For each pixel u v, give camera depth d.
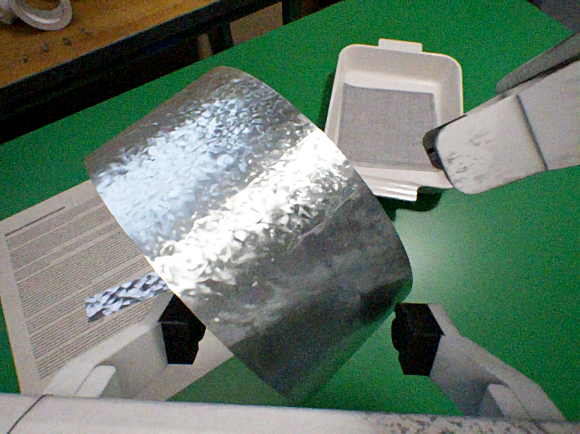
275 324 0.082
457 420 0.061
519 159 0.068
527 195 0.563
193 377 0.448
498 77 0.685
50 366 0.457
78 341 0.470
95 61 0.679
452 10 0.783
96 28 0.687
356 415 0.061
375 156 0.591
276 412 0.061
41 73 0.639
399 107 0.640
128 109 0.661
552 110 0.062
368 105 0.644
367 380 0.444
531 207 0.553
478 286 0.497
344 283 0.089
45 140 0.630
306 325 0.086
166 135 0.092
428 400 0.433
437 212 0.552
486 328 0.471
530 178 0.578
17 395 0.063
